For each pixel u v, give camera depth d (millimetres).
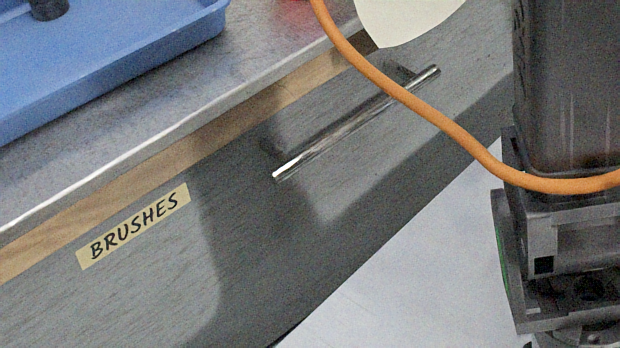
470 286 616
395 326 599
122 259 707
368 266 642
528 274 497
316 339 599
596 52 412
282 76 719
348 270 881
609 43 410
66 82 679
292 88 731
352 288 628
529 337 578
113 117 688
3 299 653
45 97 671
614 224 486
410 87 783
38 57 759
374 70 527
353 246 874
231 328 807
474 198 679
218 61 726
